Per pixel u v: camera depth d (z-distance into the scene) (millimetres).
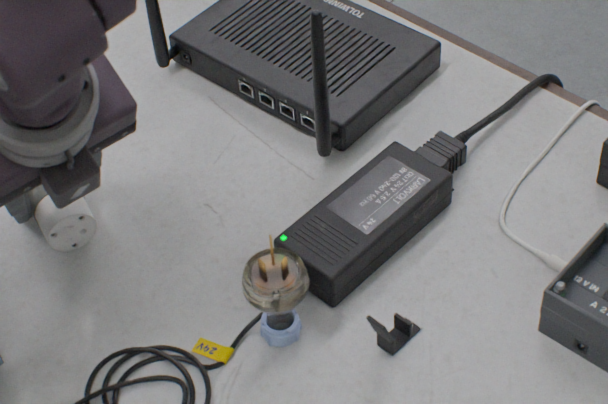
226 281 741
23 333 719
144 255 762
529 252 744
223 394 677
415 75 854
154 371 692
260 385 680
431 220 766
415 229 753
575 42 2111
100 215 792
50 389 687
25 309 734
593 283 688
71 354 705
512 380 672
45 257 766
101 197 804
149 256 761
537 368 678
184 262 755
